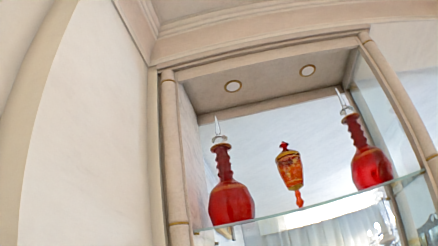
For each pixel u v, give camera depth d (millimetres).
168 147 861
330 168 3047
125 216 605
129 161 711
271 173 2818
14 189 302
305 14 1028
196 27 1053
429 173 668
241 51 1025
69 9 534
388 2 983
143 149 840
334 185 3797
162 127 921
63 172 411
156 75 1039
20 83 426
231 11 1037
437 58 1222
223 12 1038
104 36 684
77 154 469
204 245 841
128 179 677
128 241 582
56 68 439
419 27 1003
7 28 414
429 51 1164
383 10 995
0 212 287
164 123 915
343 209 5516
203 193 1051
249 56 1028
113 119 665
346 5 1004
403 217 889
